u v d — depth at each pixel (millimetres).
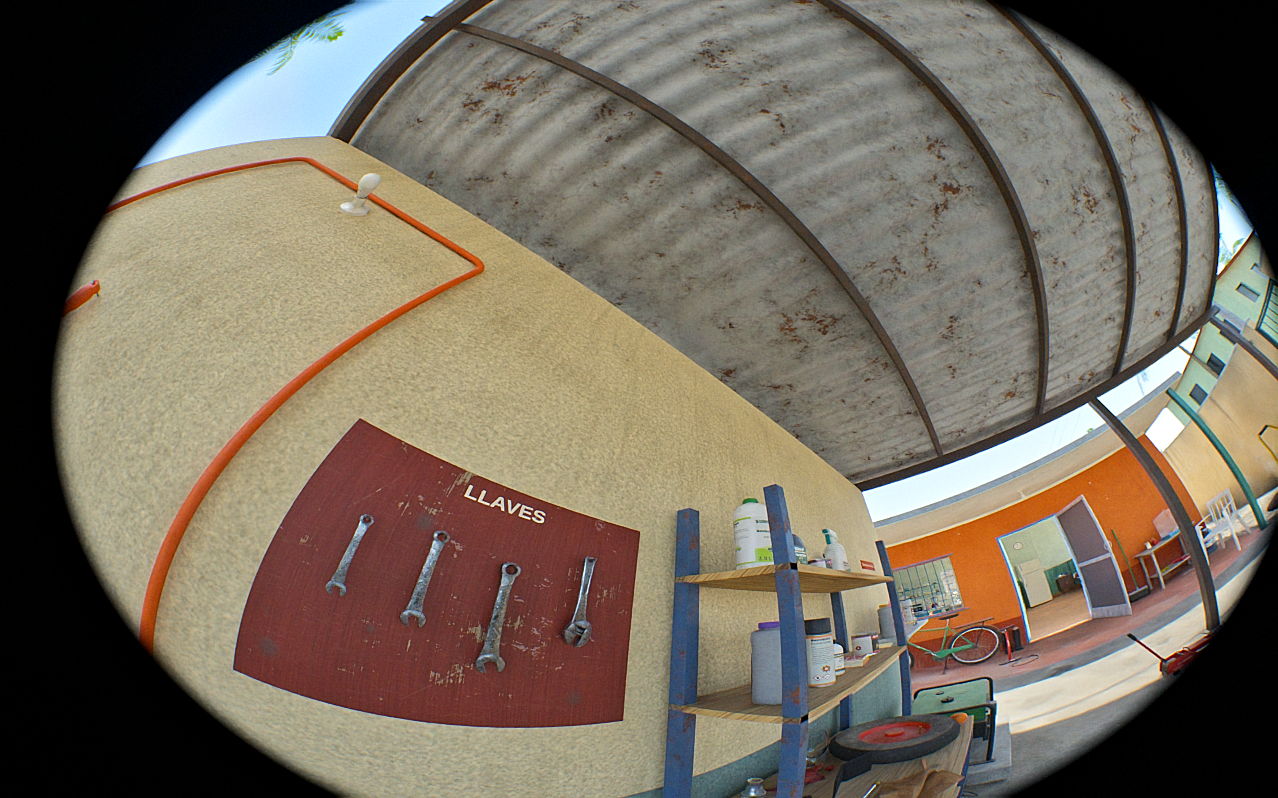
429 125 595
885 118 554
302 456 270
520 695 237
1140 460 819
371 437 364
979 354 1417
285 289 312
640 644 440
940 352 1423
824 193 899
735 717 264
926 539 3621
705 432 1122
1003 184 605
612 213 1018
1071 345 1190
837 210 933
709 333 1481
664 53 428
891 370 1563
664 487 794
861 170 782
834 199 905
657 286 1309
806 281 1223
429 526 357
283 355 293
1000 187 637
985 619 1935
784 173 853
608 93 581
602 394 848
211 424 166
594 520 577
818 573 522
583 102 621
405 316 518
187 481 108
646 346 1204
